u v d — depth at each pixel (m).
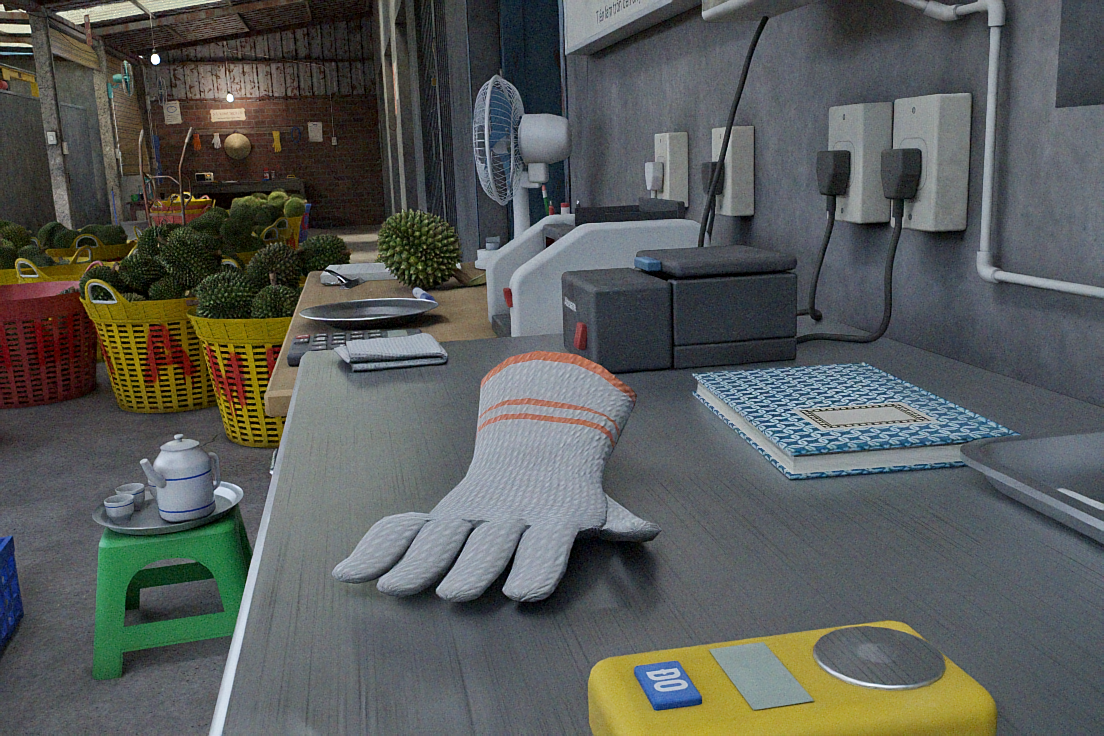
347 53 15.909
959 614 0.390
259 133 15.841
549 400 0.553
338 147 16.113
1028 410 0.679
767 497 0.530
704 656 0.309
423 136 7.133
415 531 0.444
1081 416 0.659
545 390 0.558
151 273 4.238
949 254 0.911
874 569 0.435
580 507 0.482
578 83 2.289
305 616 0.411
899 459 0.565
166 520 2.074
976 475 0.551
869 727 0.275
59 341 4.402
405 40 9.538
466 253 4.874
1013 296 0.826
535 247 1.367
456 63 4.667
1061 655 0.357
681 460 0.599
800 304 1.226
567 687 0.348
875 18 1.004
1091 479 0.534
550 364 0.573
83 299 4.135
